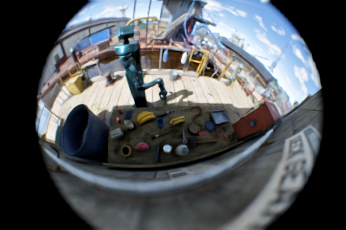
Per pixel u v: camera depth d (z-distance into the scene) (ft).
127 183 0.353
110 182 0.302
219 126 3.100
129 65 1.837
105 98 5.353
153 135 2.389
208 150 2.517
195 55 24.358
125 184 0.340
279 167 0.199
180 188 0.409
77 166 0.544
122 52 1.392
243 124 2.878
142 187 0.359
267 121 1.762
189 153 2.353
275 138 0.873
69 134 1.029
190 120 2.938
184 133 2.647
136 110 2.649
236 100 9.314
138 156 1.969
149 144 2.227
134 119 2.478
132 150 2.003
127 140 2.099
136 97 3.996
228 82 9.883
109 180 0.314
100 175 0.708
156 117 2.703
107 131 2.399
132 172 1.452
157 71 7.716
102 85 5.894
